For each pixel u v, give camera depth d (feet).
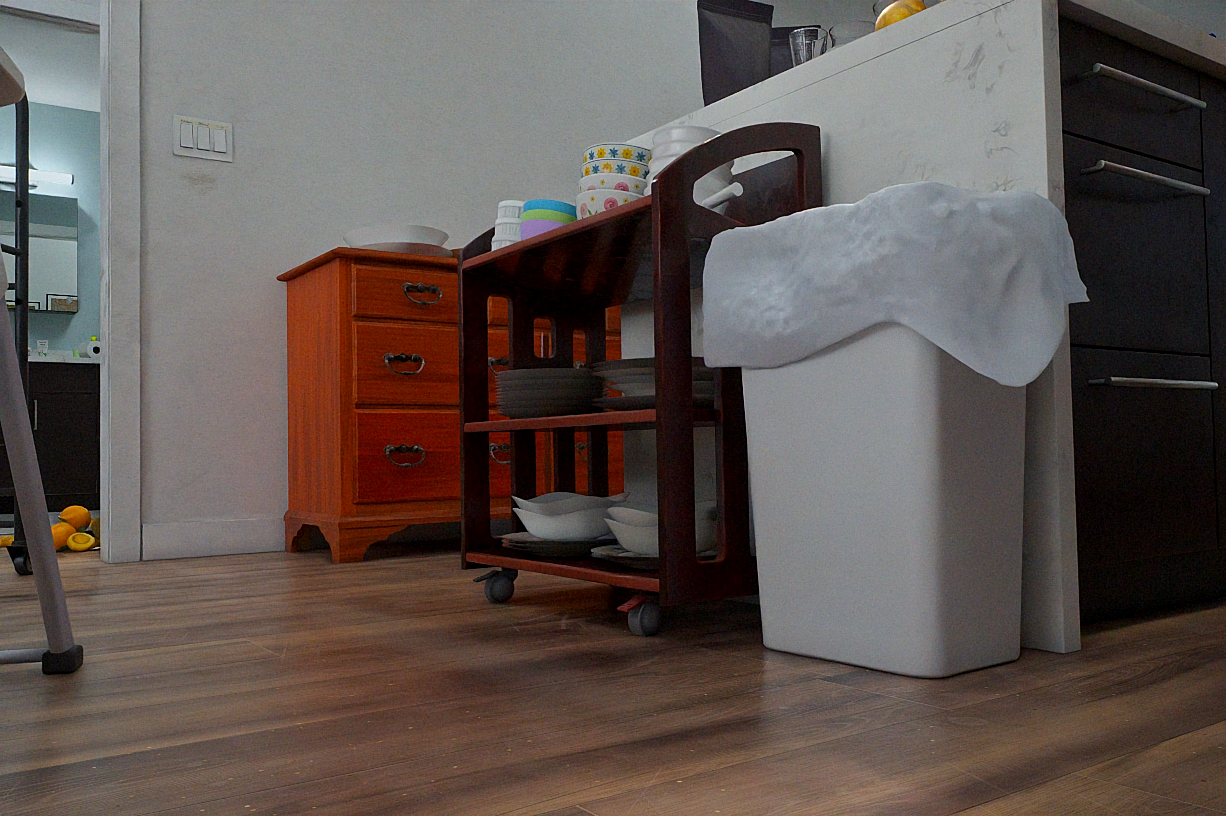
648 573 5.099
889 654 4.075
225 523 9.691
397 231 9.476
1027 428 4.545
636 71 12.773
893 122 5.165
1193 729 3.209
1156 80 5.245
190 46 9.732
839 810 2.551
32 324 20.116
